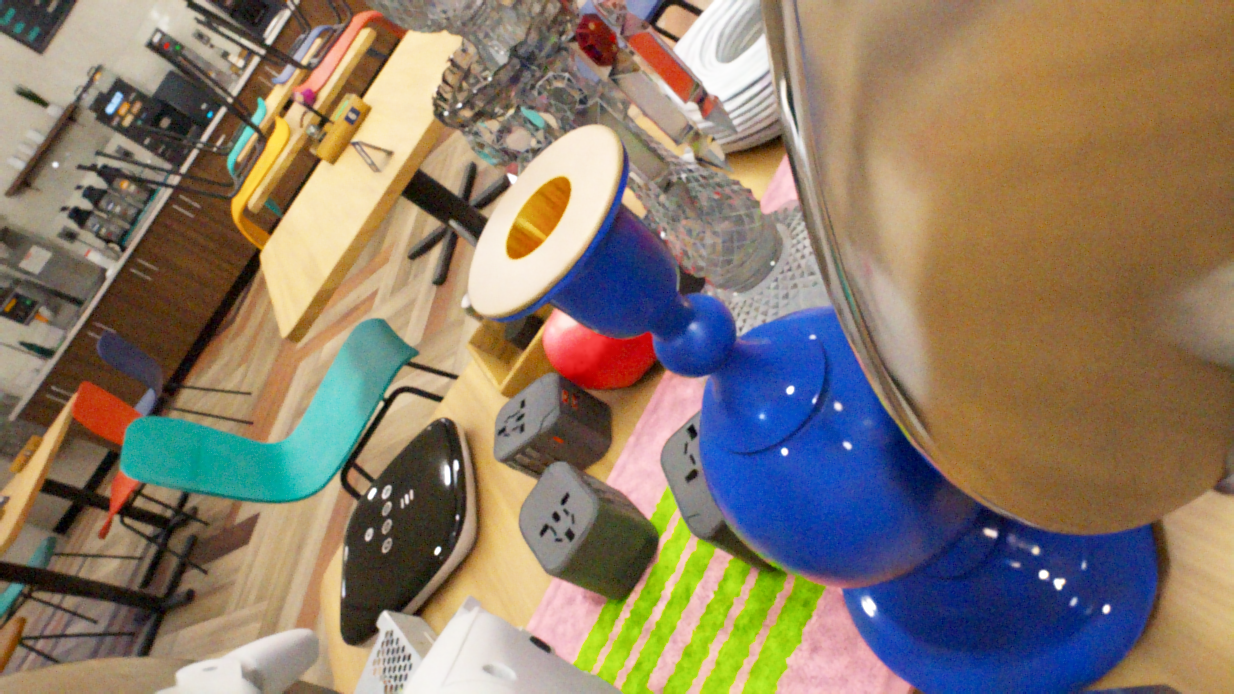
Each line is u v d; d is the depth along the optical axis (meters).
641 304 0.174
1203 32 0.167
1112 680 0.259
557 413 0.490
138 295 5.930
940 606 0.282
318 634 2.358
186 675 0.152
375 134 1.621
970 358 0.147
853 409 0.202
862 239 0.124
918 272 0.134
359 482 2.694
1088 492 0.186
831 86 0.114
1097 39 0.149
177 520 4.126
